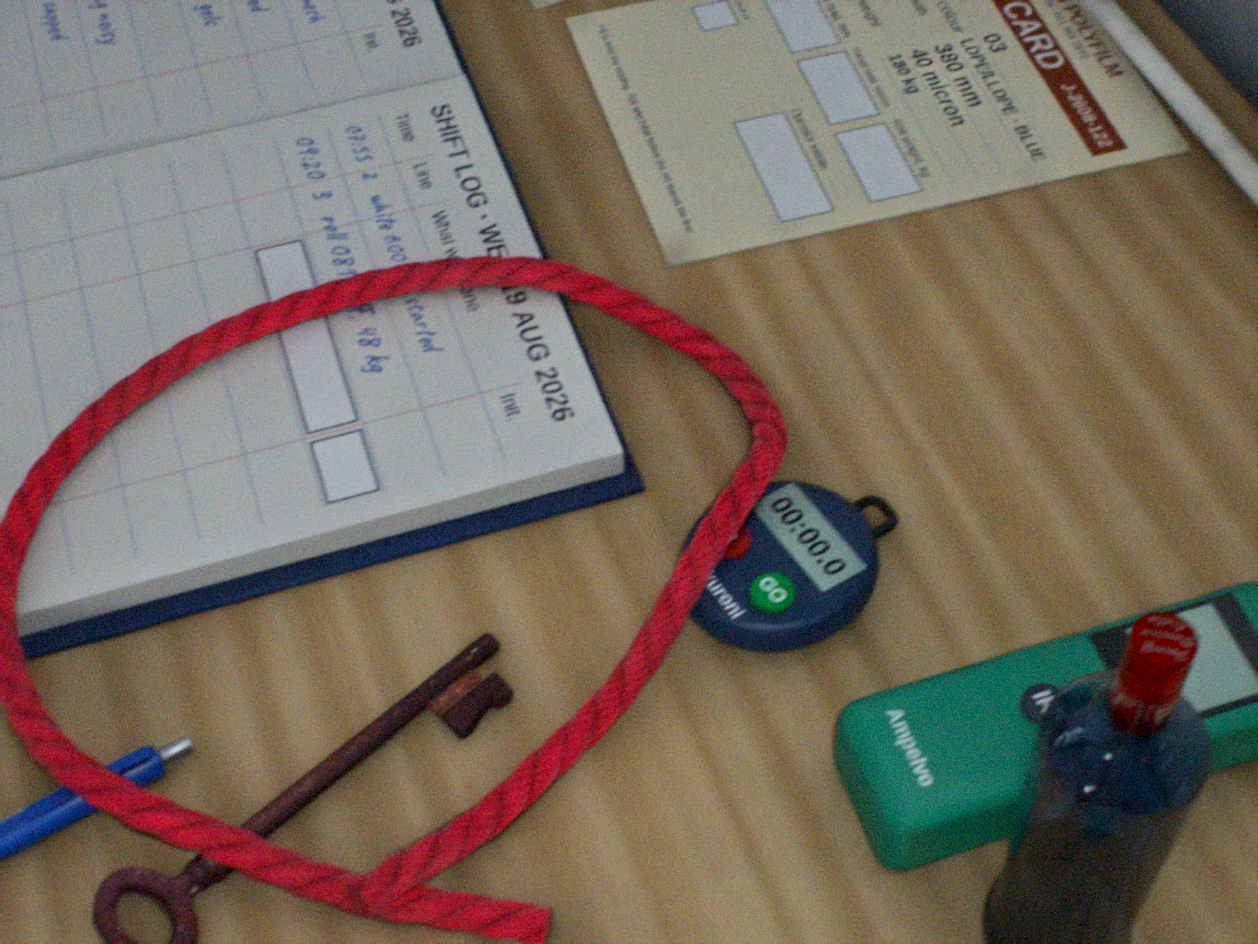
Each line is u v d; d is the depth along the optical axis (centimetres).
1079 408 64.7
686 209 70.9
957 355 66.3
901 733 53.2
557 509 62.1
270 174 70.6
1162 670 40.4
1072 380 65.5
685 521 62.1
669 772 56.4
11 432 63.1
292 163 70.9
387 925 53.6
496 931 52.6
